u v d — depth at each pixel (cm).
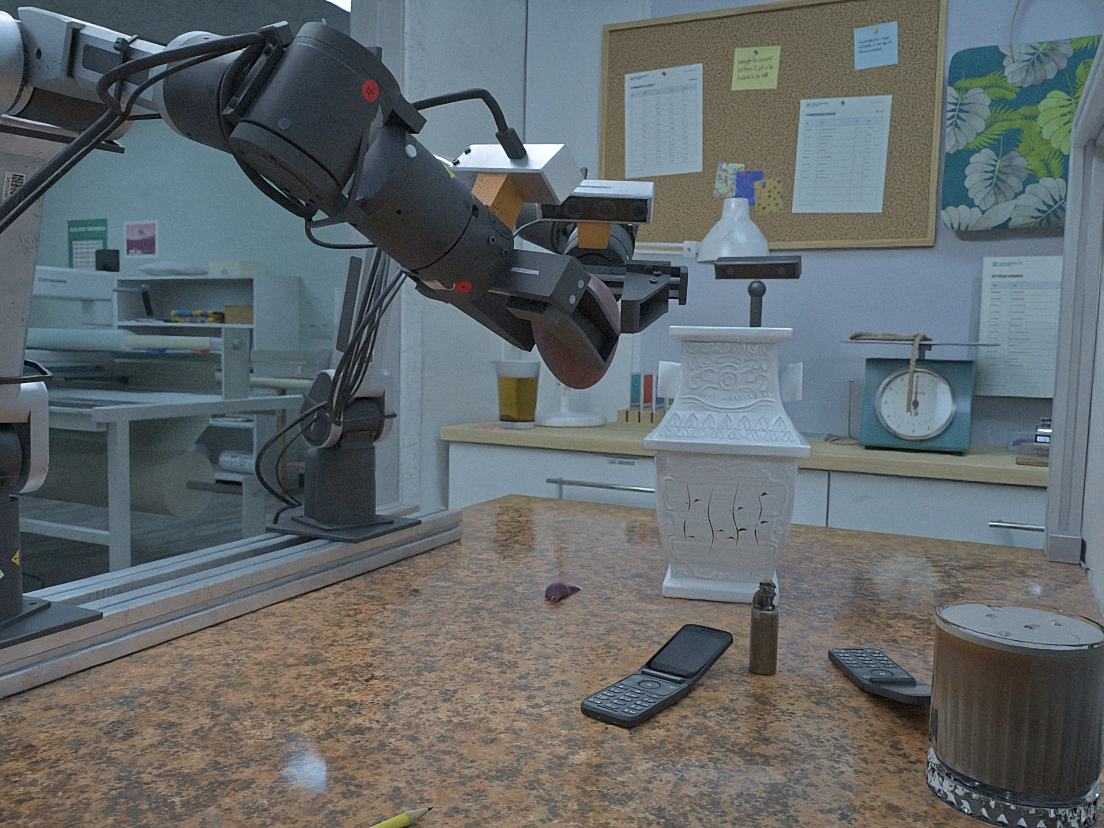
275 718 63.7
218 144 48.1
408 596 94.8
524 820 50.9
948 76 183.6
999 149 179.2
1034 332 181.3
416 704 66.8
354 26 184.6
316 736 61.0
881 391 172.2
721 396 94.8
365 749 59.2
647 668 71.8
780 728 64.1
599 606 92.9
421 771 56.4
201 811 51.0
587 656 77.9
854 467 161.9
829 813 52.5
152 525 501.8
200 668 72.9
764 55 201.1
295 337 631.0
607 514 143.4
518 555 114.3
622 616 89.7
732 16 203.6
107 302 439.1
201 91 46.4
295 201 49.1
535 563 110.3
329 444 103.9
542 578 103.4
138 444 445.0
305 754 58.3
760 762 58.8
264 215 641.3
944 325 190.2
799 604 95.4
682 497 94.6
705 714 66.2
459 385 207.6
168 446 437.2
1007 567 114.4
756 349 94.1
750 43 202.3
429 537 115.8
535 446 188.4
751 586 95.5
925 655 80.3
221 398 386.6
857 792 55.1
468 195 50.8
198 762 56.9
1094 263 117.4
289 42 45.6
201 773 55.4
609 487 179.2
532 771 56.8
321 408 102.9
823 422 201.7
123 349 390.3
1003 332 183.6
